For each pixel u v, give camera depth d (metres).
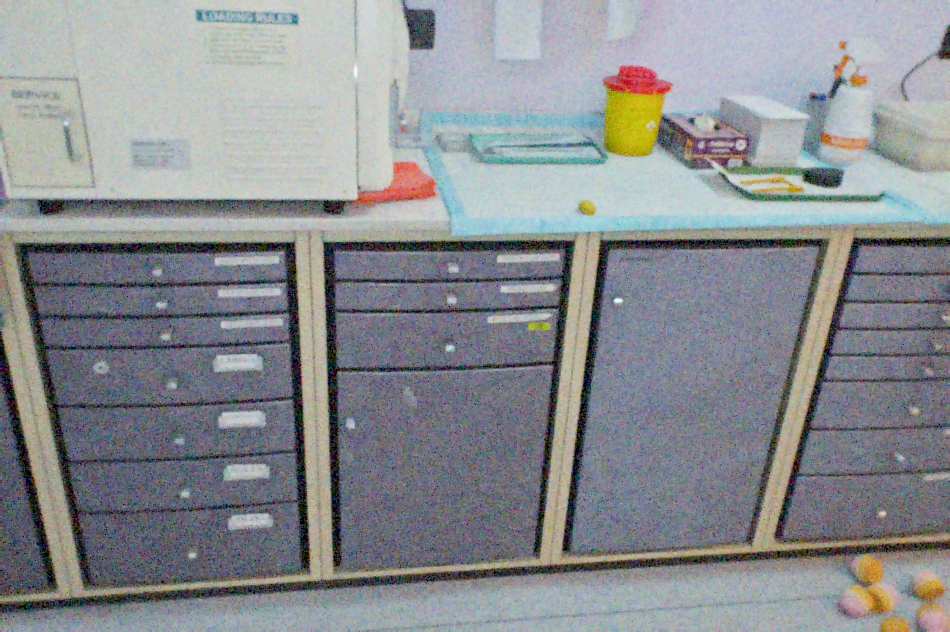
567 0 1.866
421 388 1.627
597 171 1.779
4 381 1.525
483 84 1.922
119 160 1.360
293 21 1.304
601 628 1.844
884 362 1.768
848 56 1.844
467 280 1.555
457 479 1.737
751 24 1.950
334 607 1.857
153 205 1.468
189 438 1.606
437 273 1.528
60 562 1.705
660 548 1.912
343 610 1.851
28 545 1.671
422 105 1.923
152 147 1.357
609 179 1.733
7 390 1.538
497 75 1.917
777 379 1.754
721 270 1.610
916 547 2.119
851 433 1.843
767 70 2.004
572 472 1.827
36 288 1.442
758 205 1.633
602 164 1.827
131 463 1.616
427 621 1.835
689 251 1.583
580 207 1.537
